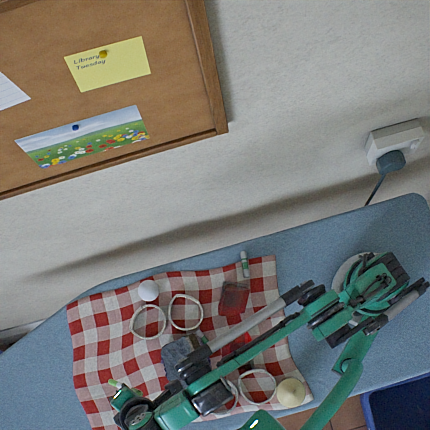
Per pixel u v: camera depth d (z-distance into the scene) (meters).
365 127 1.033
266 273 1.264
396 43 0.757
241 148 0.975
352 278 1.112
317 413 0.905
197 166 1.000
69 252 1.288
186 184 1.071
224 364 0.837
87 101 0.677
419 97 0.961
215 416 1.207
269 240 1.280
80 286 1.640
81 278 1.552
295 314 0.874
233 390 1.216
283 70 0.753
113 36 0.570
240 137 0.929
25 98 0.630
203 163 0.994
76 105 0.678
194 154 0.946
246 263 1.261
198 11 0.558
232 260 1.278
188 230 1.376
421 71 0.863
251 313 1.248
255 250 1.278
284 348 1.225
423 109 1.021
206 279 1.273
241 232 1.534
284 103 0.850
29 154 0.760
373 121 1.014
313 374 1.209
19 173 0.810
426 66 0.850
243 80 0.751
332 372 1.206
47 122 0.697
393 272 1.005
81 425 1.229
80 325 1.276
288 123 0.925
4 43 0.531
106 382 1.244
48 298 1.682
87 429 1.226
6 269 1.284
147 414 0.829
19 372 1.266
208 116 0.802
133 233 1.279
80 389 1.245
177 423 0.817
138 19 0.555
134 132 0.784
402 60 0.811
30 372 1.264
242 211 1.344
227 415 1.206
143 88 0.684
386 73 0.839
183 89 0.712
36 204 0.966
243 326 0.830
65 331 1.277
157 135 0.817
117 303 1.279
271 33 0.660
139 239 1.338
